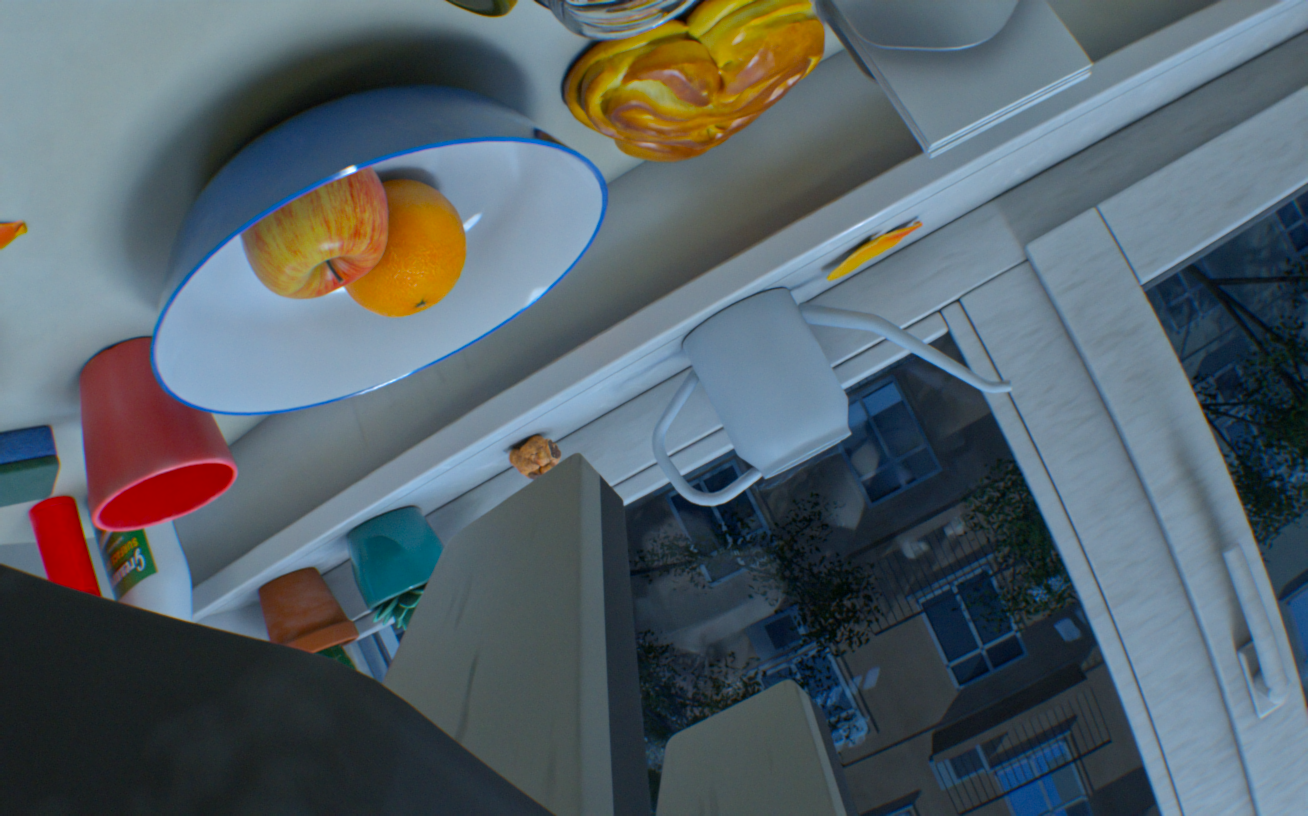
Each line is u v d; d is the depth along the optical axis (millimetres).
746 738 100
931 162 512
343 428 664
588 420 701
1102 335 570
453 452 604
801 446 555
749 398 559
